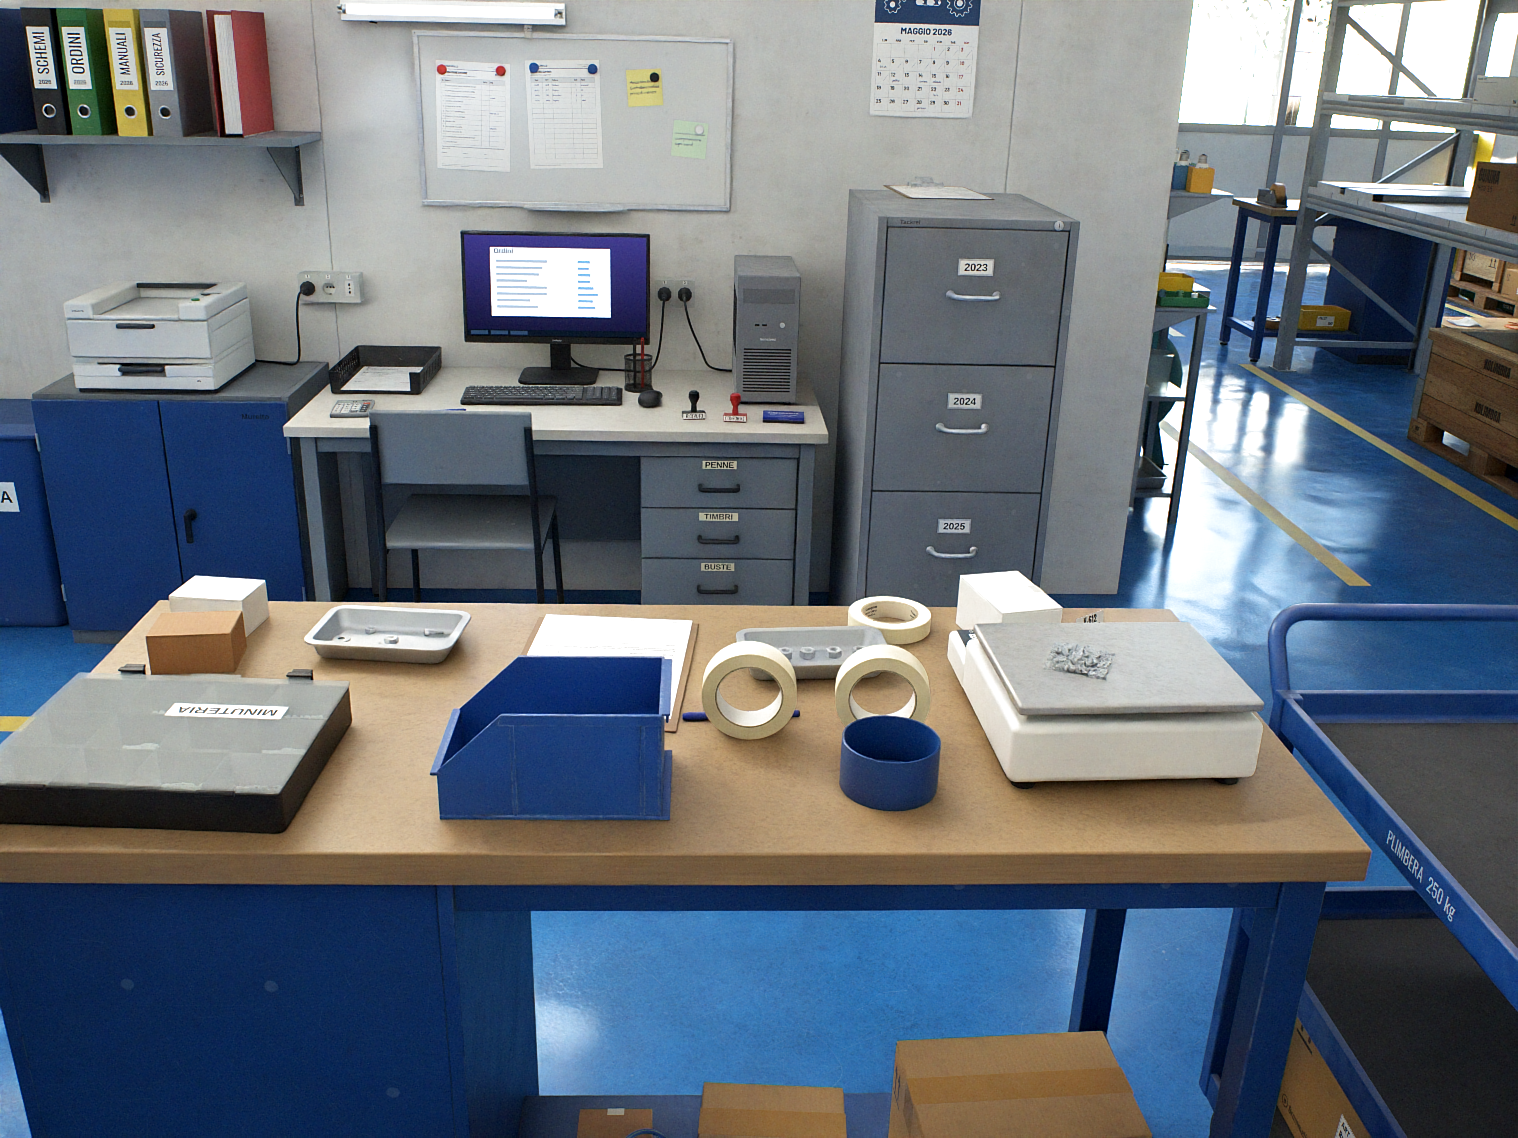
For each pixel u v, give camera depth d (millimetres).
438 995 1431
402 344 4019
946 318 3112
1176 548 4855
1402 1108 1588
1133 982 2563
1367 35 7085
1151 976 2581
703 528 3571
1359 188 6885
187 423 3609
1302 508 5334
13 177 3794
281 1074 1462
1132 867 1384
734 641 1842
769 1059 2343
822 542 4310
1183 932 2714
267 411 3607
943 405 3188
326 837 1363
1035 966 2602
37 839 1342
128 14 3383
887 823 1418
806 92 3804
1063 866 1380
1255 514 5246
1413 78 7175
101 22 3478
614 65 3745
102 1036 1434
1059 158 3899
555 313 3838
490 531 3514
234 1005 1426
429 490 4107
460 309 3988
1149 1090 2292
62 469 3641
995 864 1375
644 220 3916
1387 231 7677
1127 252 4008
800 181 3894
